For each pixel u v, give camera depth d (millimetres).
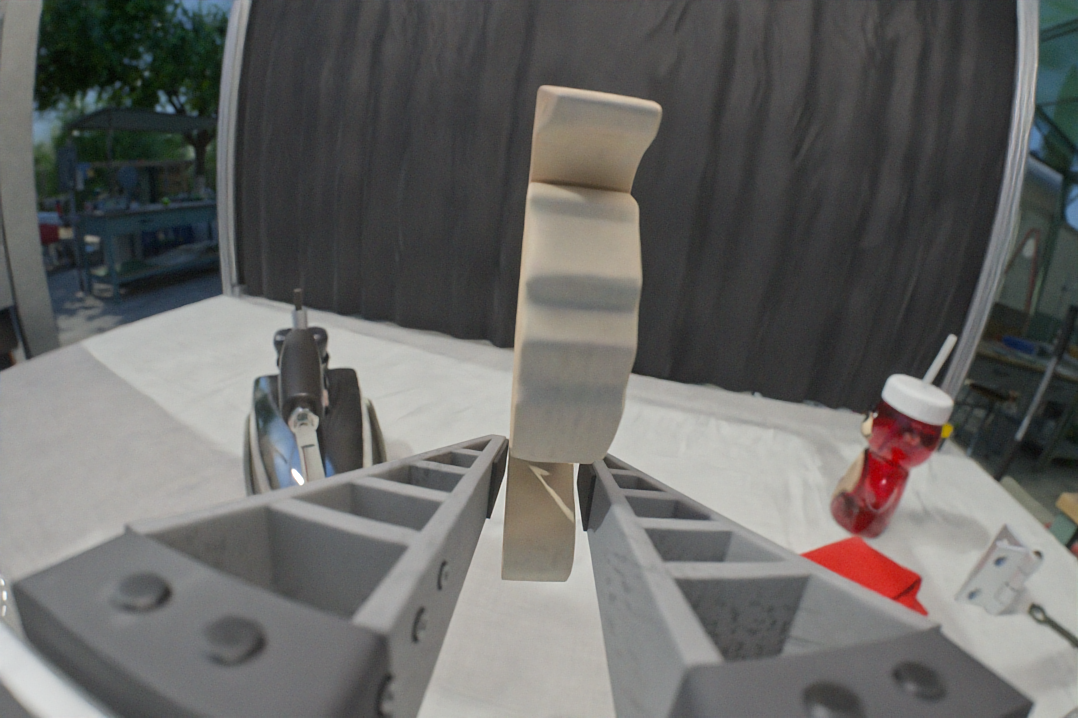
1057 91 1979
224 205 699
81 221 2136
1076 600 187
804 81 491
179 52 4747
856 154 506
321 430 263
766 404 631
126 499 235
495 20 544
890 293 568
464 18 560
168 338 529
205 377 450
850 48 458
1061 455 1563
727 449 486
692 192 579
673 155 584
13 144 319
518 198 631
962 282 536
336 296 753
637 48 528
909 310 577
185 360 478
